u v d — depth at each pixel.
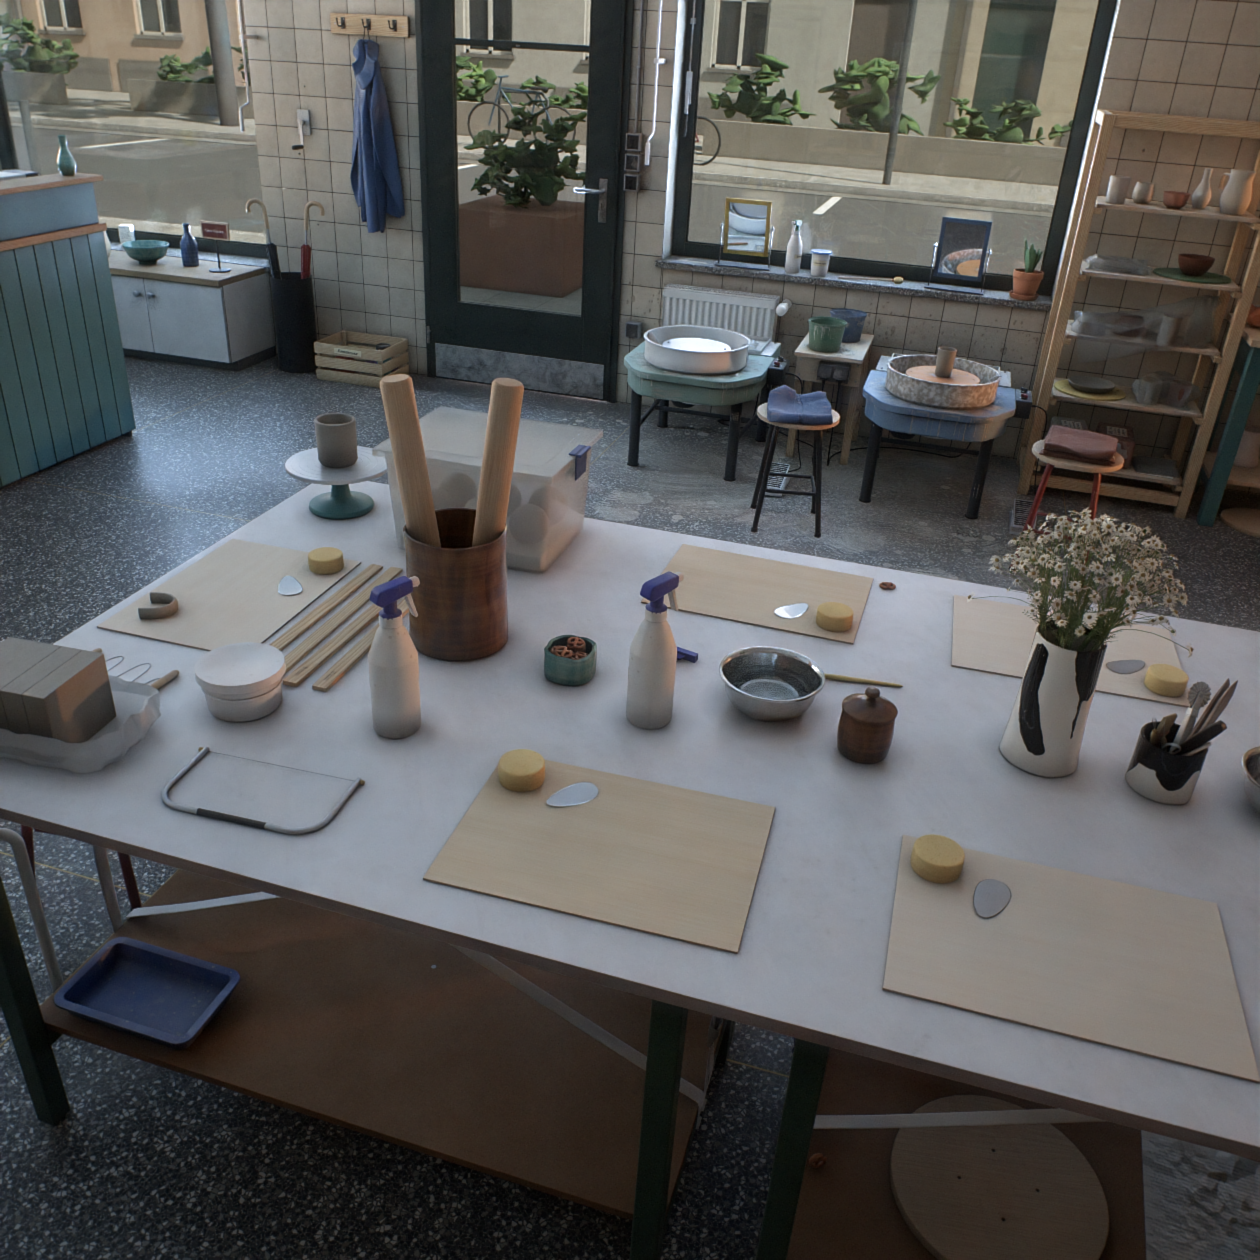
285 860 1.384
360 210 5.735
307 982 1.937
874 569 2.248
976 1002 1.229
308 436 5.092
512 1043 1.843
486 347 5.844
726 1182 1.872
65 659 1.568
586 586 2.111
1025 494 4.897
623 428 5.426
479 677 1.797
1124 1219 1.613
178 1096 1.964
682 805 1.519
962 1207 1.600
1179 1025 1.213
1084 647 1.598
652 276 5.440
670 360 4.605
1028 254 4.909
